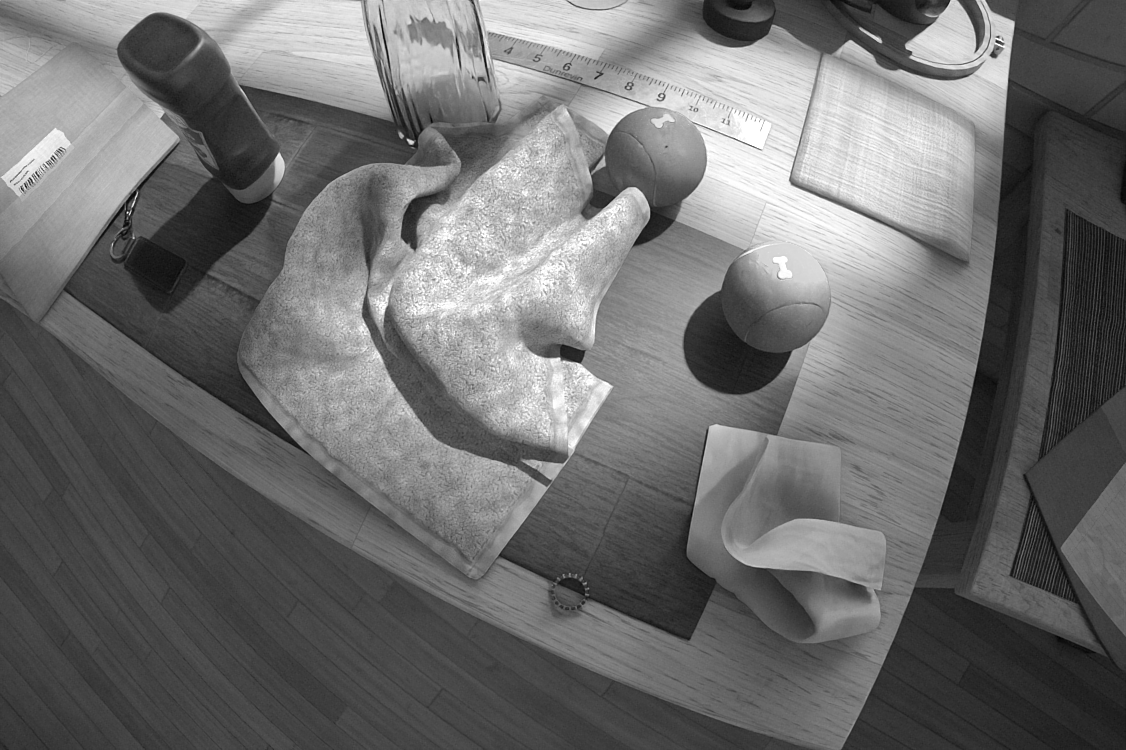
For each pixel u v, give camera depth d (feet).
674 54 1.492
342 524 1.221
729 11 1.442
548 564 1.190
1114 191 1.819
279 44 1.576
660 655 1.142
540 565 1.190
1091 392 1.623
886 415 1.242
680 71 1.476
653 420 1.254
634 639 1.152
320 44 1.560
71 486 4.110
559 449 1.165
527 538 1.204
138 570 3.931
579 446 1.246
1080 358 1.654
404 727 3.657
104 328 1.359
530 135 1.231
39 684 3.693
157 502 4.067
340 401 1.268
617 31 1.519
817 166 1.381
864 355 1.276
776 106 1.444
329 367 1.280
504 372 1.156
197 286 1.368
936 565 1.955
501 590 1.183
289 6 1.626
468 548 1.189
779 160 1.401
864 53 1.499
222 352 1.321
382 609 3.865
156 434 4.203
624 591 1.173
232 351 1.321
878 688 3.604
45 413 4.285
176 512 4.046
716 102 1.443
